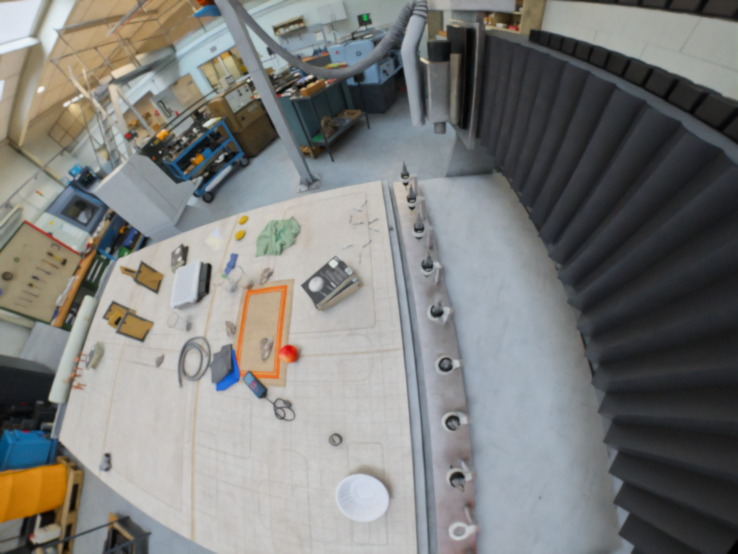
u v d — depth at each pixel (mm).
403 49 670
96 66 4344
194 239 1455
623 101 202
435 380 746
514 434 614
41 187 4095
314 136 2871
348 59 2690
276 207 1386
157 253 1526
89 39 2859
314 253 1127
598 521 338
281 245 1200
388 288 955
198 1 821
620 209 274
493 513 478
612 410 285
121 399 896
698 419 118
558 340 736
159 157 3160
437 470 581
